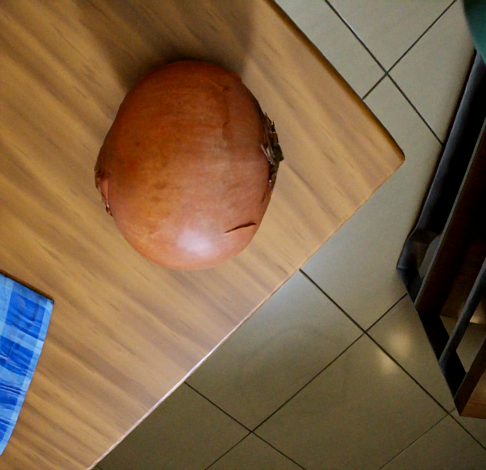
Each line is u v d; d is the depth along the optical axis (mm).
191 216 201
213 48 249
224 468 1571
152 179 197
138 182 200
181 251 210
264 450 1544
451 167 1163
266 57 252
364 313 1353
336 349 1396
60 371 325
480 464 1636
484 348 881
